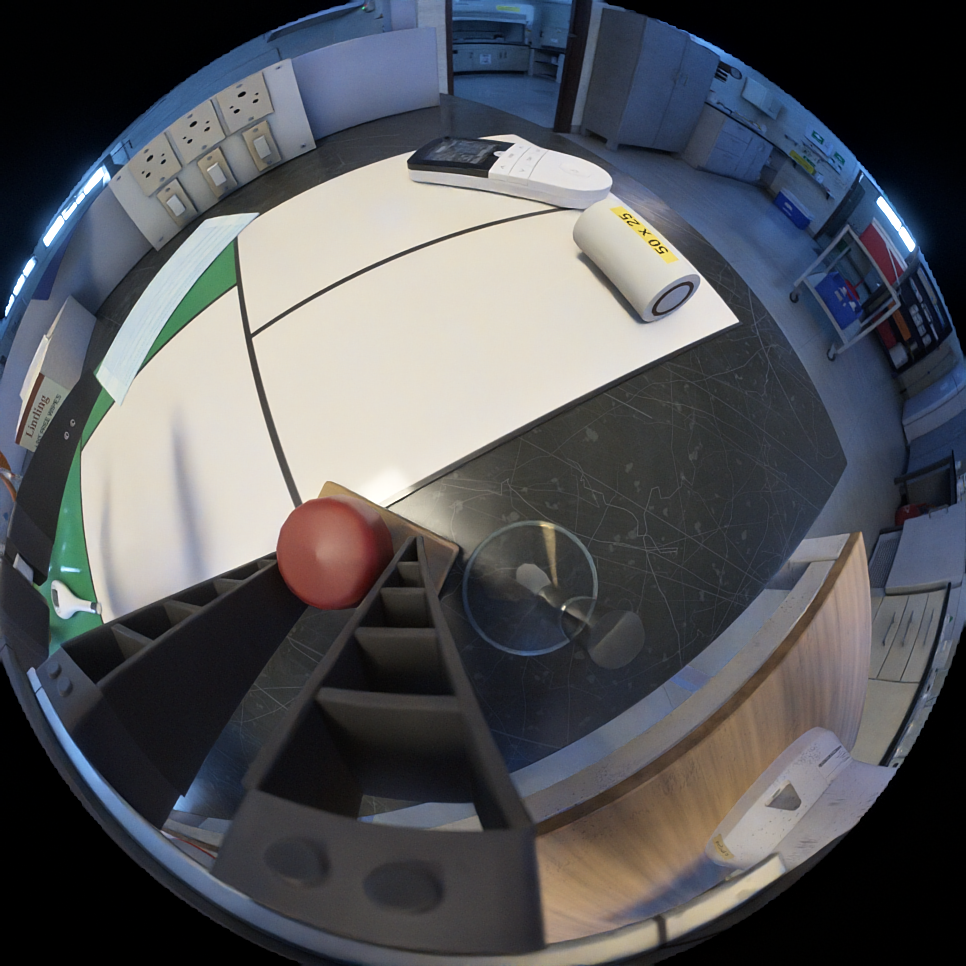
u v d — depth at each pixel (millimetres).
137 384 139
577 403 135
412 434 132
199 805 92
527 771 850
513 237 152
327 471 129
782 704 127
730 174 1453
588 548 127
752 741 123
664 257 108
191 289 152
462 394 135
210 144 97
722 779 119
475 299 144
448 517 129
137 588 118
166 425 133
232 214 171
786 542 128
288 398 135
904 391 1135
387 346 139
